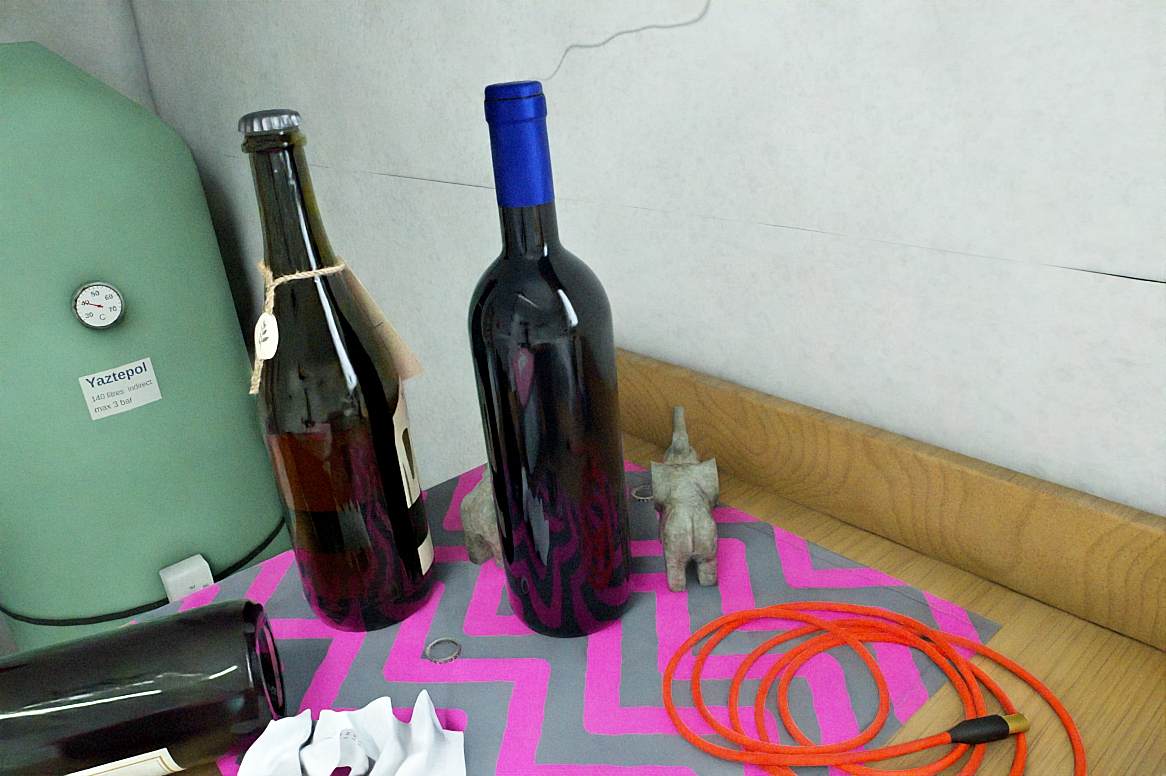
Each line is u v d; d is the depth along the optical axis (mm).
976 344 485
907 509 535
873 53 478
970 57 437
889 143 488
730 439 637
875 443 537
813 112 521
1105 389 437
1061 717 402
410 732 432
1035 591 484
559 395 428
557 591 473
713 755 406
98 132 1077
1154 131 383
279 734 406
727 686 447
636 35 605
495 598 535
